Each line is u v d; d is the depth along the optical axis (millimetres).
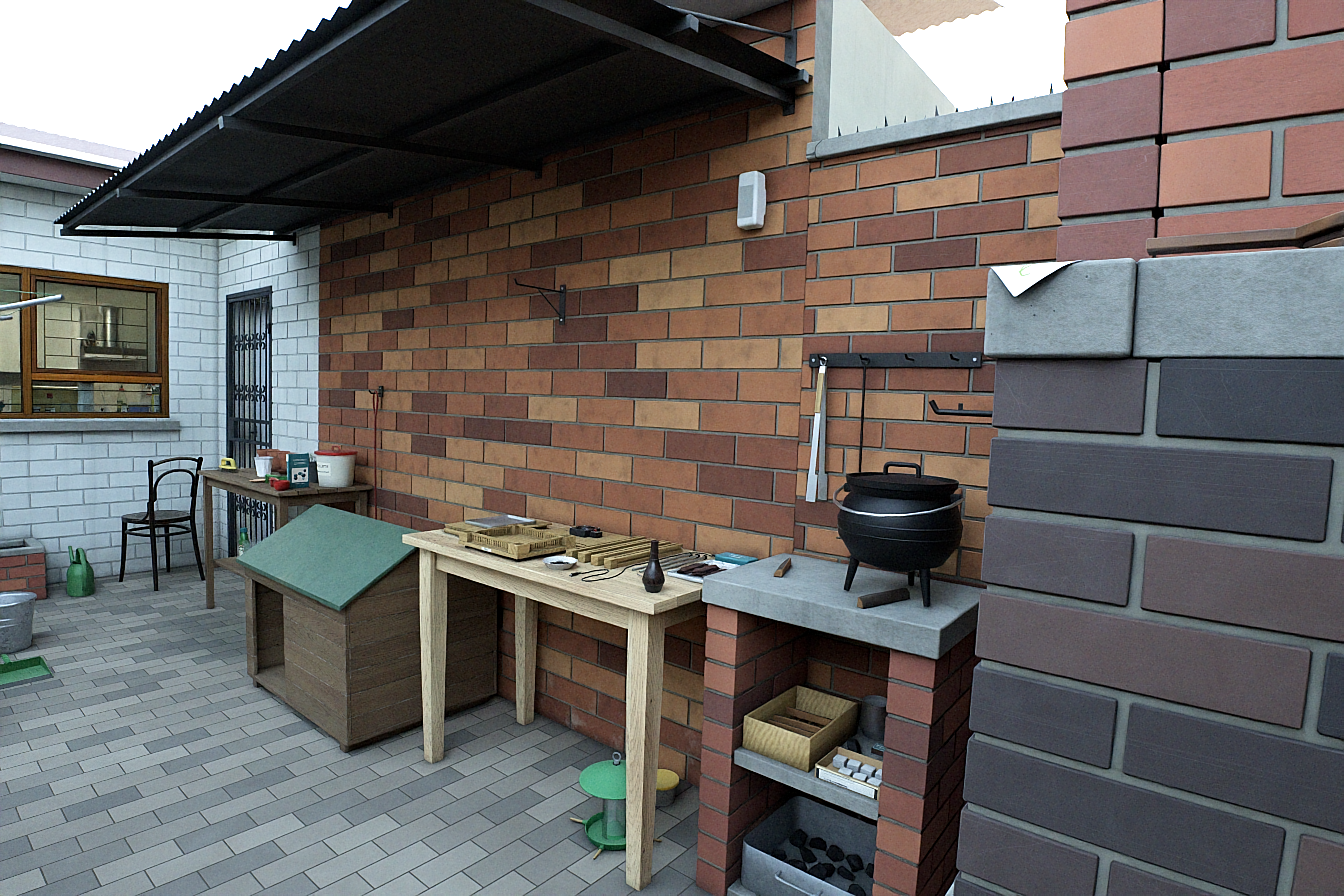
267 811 2203
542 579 2052
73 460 4588
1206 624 601
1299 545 558
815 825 2109
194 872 1889
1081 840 668
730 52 1865
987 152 1797
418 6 1393
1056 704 675
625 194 2589
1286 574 560
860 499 1681
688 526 2457
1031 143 1731
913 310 1937
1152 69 765
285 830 2111
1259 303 566
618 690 2697
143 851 1959
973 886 731
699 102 2248
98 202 2993
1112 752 650
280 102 2025
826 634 2138
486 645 3039
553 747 2725
